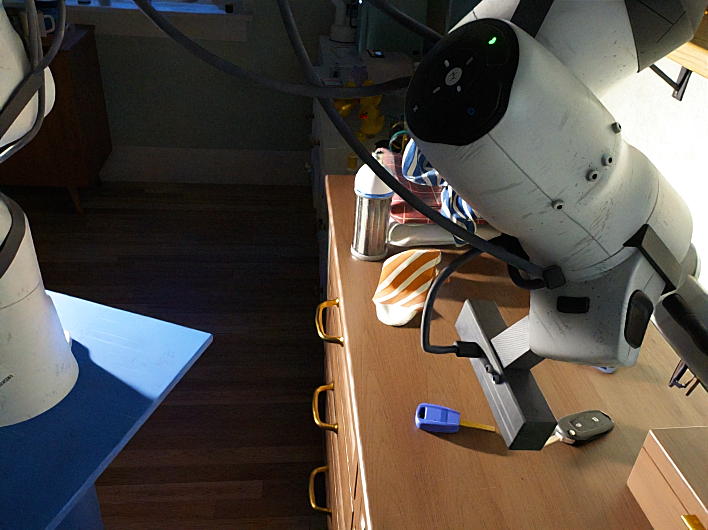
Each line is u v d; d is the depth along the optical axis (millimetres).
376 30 2461
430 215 380
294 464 1790
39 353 711
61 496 639
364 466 719
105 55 2889
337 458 1239
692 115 941
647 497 683
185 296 2423
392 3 2412
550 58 315
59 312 882
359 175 1023
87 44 2714
